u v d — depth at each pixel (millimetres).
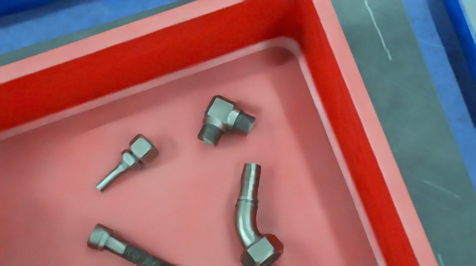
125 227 764
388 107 786
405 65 793
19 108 753
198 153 776
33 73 705
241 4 717
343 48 703
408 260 693
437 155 777
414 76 791
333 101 751
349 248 758
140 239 762
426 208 768
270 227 763
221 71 790
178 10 711
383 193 698
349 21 802
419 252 671
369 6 804
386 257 751
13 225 766
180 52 759
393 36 798
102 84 765
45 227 765
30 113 769
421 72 792
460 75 793
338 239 760
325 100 775
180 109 784
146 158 760
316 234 761
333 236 761
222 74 789
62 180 773
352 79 698
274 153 775
